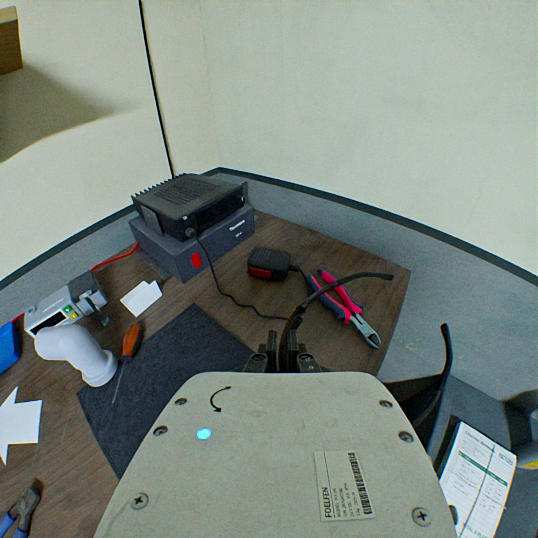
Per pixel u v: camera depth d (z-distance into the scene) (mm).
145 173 500
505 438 218
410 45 199
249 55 390
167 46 381
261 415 65
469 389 356
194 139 562
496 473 161
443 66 185
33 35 189
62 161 344
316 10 250
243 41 375
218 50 427
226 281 413
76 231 422
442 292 362
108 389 250
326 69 314
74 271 447
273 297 373
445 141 245
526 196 176
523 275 214
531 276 202
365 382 79
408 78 233
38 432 185
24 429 182
